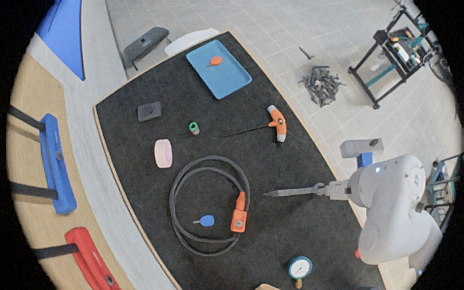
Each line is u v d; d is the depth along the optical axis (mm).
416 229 169
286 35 1760
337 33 1809
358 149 310
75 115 464
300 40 1751
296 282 457
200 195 533
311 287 465
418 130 1559
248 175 547
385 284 448
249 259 492
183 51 642
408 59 1056
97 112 588
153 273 432
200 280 473
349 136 1523
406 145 1514
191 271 479
